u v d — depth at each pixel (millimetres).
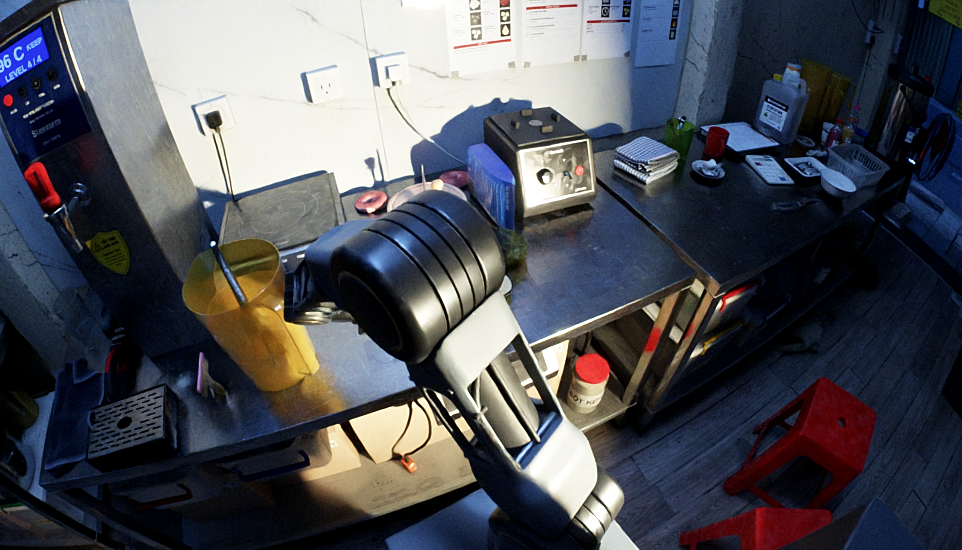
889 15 1619
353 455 1152
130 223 603
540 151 1029
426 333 247
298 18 887
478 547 508
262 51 899
